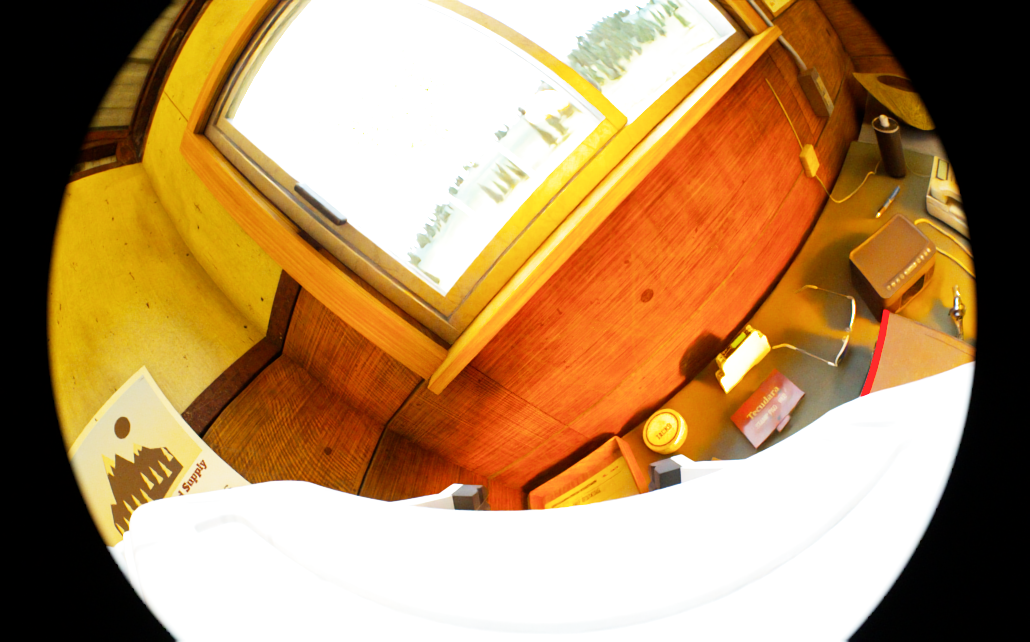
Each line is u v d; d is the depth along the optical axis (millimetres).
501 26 232
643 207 333
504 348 427
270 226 303
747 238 344
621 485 406
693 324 417
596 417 502
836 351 194
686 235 348
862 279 149
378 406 482
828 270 245
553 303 395
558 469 579
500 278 396
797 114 213
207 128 206
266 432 294
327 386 461
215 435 208
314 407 406
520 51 260
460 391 462
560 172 340
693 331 423
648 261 368
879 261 113
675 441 364
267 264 345
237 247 324
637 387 472
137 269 145
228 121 226
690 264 368
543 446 536
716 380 388
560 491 513
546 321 407
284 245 320
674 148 291
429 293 414
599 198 289
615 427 519
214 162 227
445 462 544
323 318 397
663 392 483
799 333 273
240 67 164
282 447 301
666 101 273
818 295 256
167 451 112
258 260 340
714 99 210
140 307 144
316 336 412
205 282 321
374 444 453
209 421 210
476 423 498
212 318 308
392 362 436
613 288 386
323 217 350
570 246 308
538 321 407
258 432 281
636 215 338
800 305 289
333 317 397
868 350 135
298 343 418
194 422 183
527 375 451
